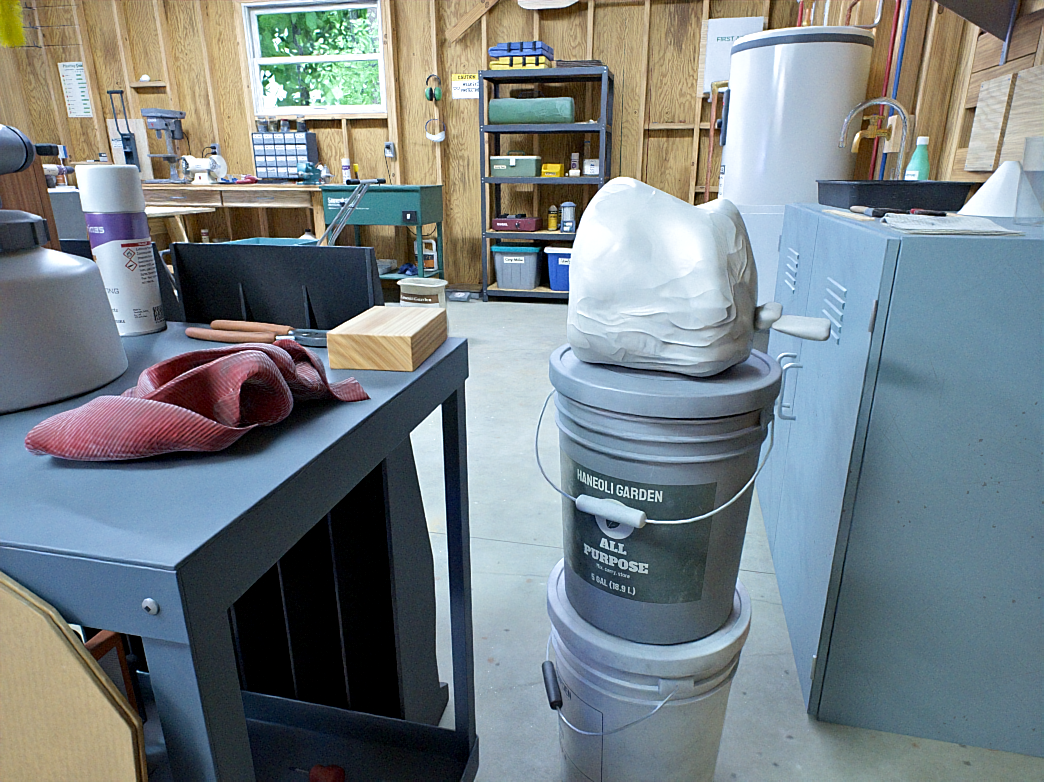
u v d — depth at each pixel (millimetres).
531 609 1580
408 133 5488
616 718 955
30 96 6155
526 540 1874
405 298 3964
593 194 5312
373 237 5838
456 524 883
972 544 1090
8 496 414
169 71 5714
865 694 1219
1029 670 1136
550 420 2769
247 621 1108
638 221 792
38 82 6092
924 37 2509
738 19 4504
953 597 1125
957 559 1104
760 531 1920
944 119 2235
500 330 4317
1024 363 989
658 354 821
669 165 5120
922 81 2233
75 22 5737
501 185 5451
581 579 945
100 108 6013
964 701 1180
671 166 5119
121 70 5876
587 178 4774
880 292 1004
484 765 1167
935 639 1156
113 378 632
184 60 5719
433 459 2397
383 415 580
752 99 2632
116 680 950
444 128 5277
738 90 2691
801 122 2557
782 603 1575
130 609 359
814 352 1422
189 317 925
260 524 413
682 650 909
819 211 1575
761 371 874
